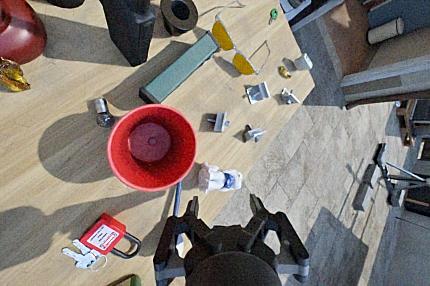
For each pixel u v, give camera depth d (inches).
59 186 8.39
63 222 8.48
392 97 71.07
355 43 94.90
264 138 16.00
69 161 8.59
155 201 10.81
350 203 92.76
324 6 40.35
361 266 101.33
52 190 8.26
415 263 125.37
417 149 177.89
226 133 13.69
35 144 7.94
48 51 8.15
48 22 8.15
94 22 9.09
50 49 8.19
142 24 6.21
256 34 15.37
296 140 66.51
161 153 10.69
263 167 56.89
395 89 71.18
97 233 8.59
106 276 9.45
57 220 8.36
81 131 8.83
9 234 7.53
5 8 6.06
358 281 99.13
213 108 13.03
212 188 10.95
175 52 11.44
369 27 101.24
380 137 117.53
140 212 10.35
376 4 100.71
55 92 8.29
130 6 5.82
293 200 65.73
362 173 101.26
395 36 101.36
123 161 7.75
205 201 12.72
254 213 7.97
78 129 8.77
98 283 9.26
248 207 53.46
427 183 103.22
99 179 9.25
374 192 112.04
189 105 11.99
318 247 75.59
